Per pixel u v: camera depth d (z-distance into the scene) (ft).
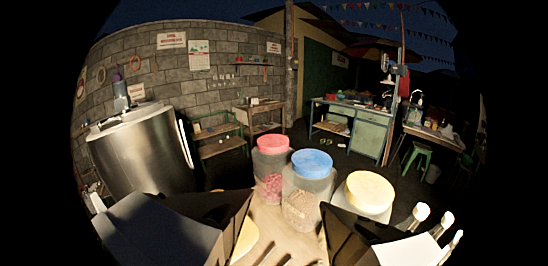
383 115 4.900
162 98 4.903
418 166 4.925
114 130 1.012
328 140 8.404
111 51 2.323
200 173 5.392
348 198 0.701
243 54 6.961
